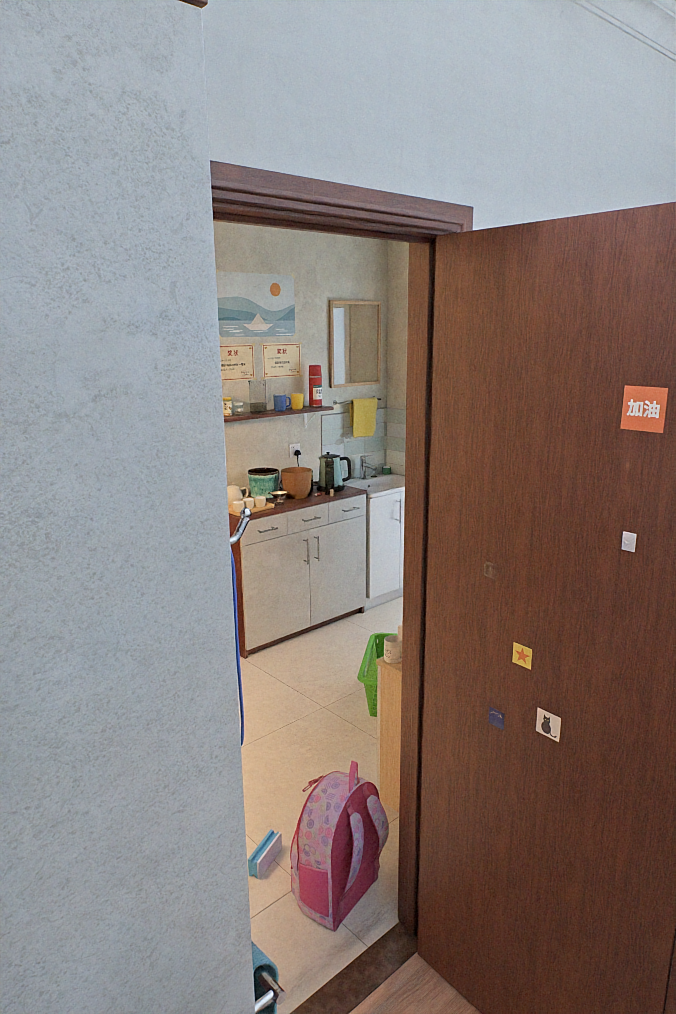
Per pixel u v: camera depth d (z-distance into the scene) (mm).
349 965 2036
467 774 1759
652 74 2032
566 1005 1637
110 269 488
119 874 592
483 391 1506
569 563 1415
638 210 1184
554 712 1512
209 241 536
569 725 1487
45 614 504
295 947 2098
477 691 1680
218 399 569
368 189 1358
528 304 1382
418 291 1662
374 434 4883
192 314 538
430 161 1483
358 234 1448
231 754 652
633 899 1440
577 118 1818
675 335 1174
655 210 1163
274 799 2758
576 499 1376
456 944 1913
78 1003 588
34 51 430
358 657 3939
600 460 1321
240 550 3761
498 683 1623
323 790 2152
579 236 1274
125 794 580
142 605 557
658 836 1368
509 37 1578
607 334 1266
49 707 520
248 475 4083
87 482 506
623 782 1408
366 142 1354
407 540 1846
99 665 541
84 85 454
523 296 1388
